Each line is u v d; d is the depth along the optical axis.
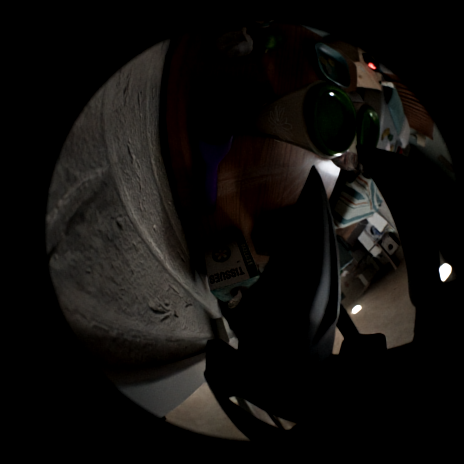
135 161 0.071
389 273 2.946
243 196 0.249
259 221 0.316
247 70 0.079
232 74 0.081
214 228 0.278
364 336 0.055
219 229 0.285
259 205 0.281
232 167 0.200
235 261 0.267
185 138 0.136
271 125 0.111
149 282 0.081
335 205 1.181
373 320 1.352
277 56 0.057
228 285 0.229
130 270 0.059
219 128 0.131
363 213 1.269
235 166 0.200
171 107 0.091
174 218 0.199
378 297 2.171
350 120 0.067
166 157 0.160
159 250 0.119
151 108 0.067
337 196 1.127
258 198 0.266
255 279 0.251
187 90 0.081
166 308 0.093
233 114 0.121
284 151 0.208
